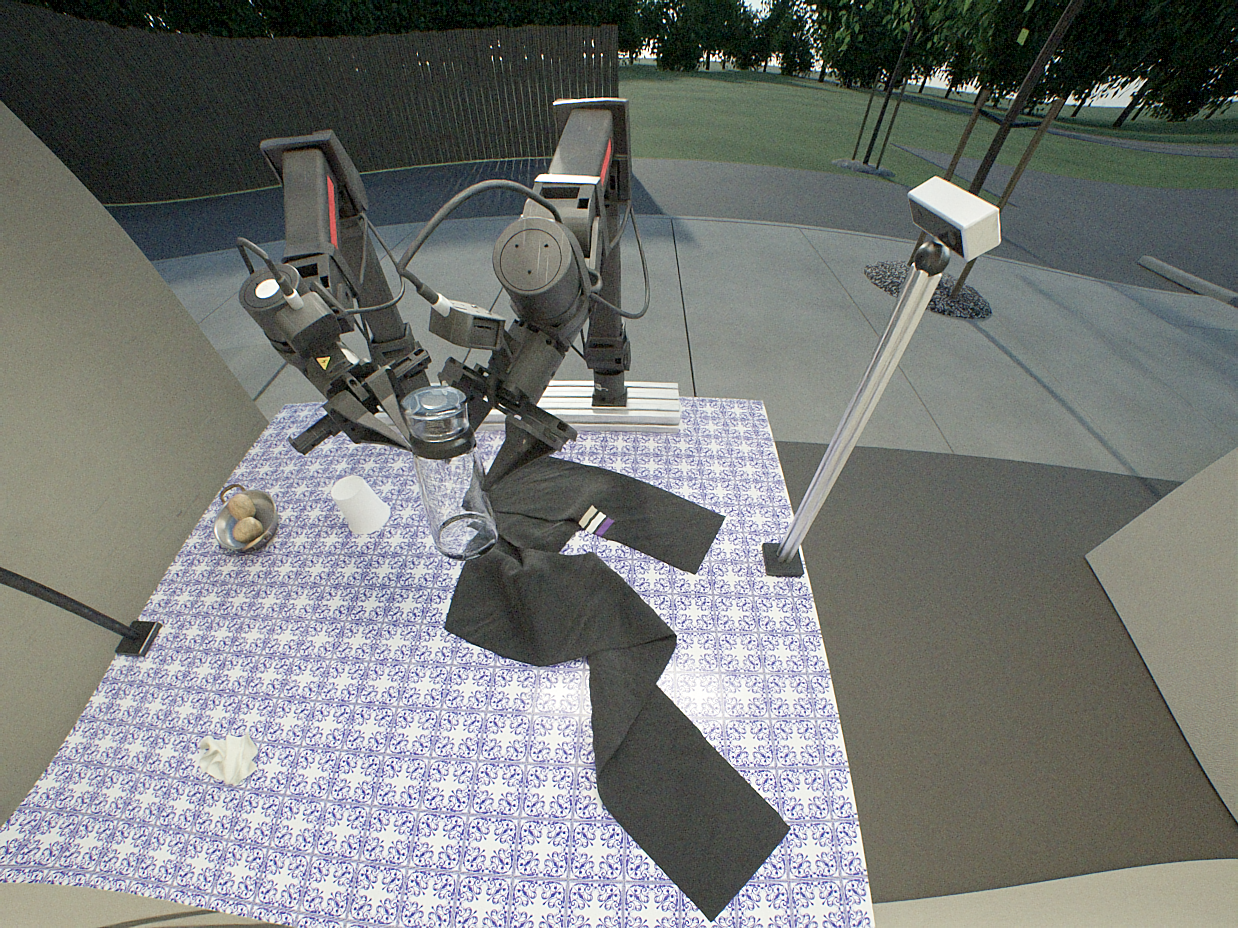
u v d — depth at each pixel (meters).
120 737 0.486
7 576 0.399
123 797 0.446
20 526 1.021
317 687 0.540
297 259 0.397
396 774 0.486
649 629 0.581
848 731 1.371
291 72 5.625
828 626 1.581
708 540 0.681
